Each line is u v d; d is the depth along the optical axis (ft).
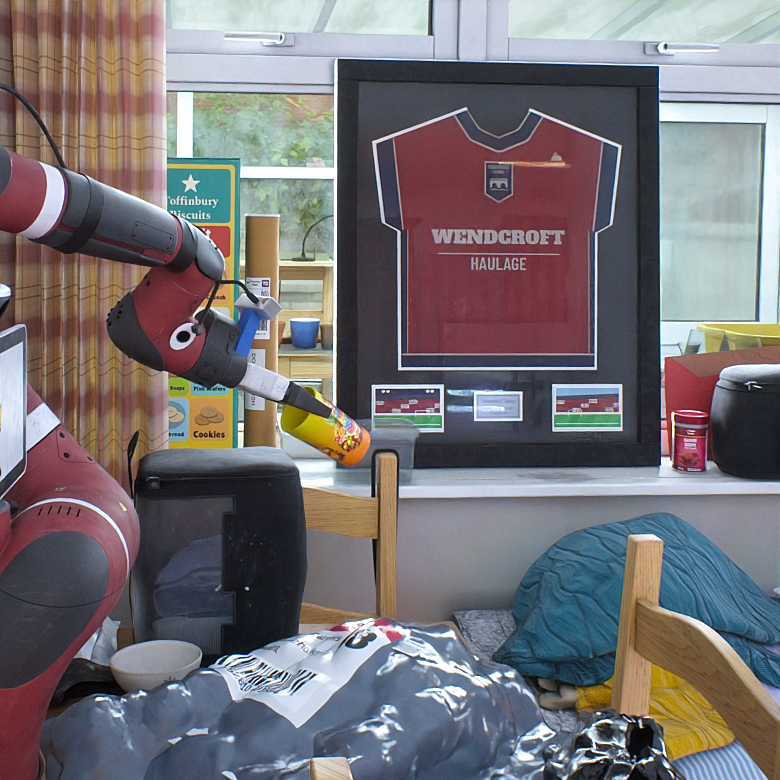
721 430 6.901
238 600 4.931
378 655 4.057
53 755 3.810
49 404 6.113
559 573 5.898
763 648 5.494
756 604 5.828
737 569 6.109
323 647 4.249
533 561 6.814
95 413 6.353
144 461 5.130
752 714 3.544
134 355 4.593
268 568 4.970
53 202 3.767
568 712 5.352
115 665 4.694
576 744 3.391
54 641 3.061
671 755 4.734
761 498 6.920
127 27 6.004
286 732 3.760
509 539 6.794
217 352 4.740
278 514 4.959
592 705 5.283
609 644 5.386
